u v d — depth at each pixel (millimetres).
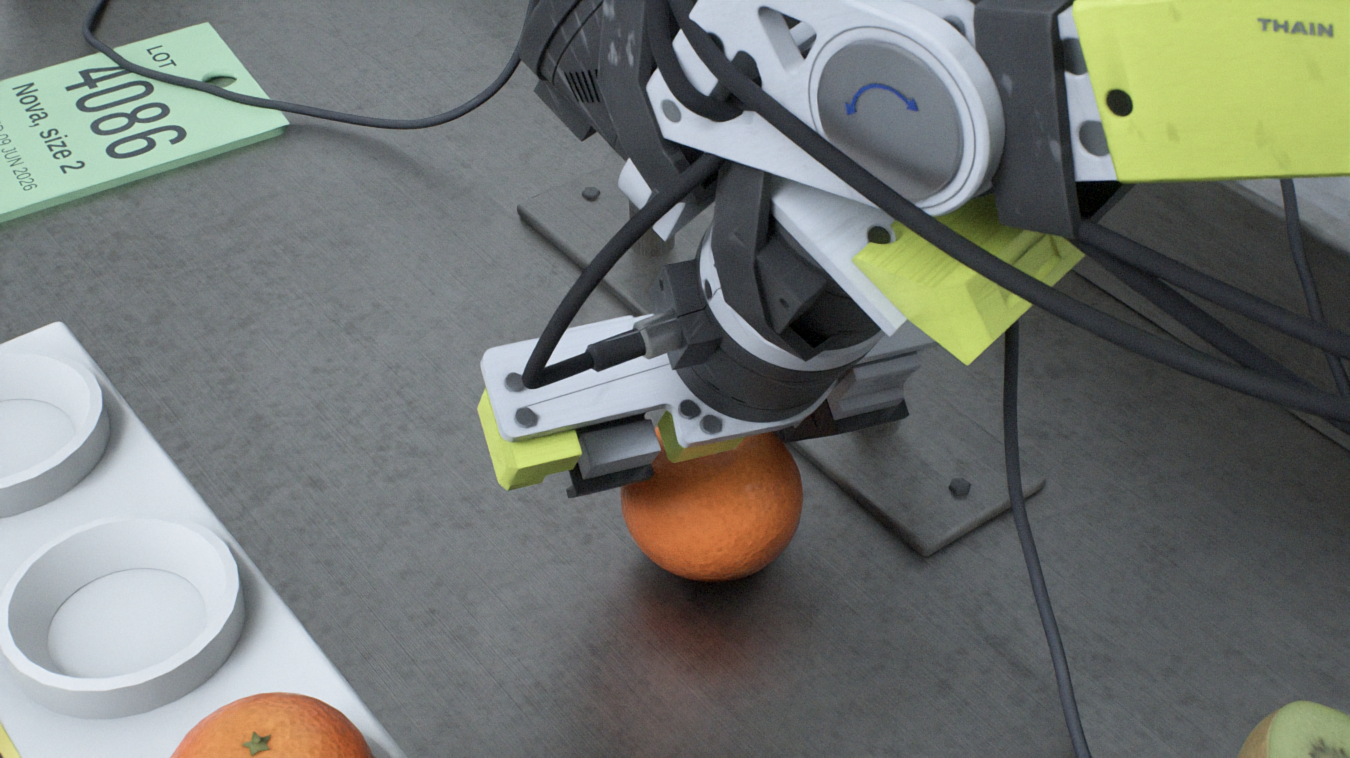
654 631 613
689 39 411
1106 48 352
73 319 746
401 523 654
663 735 580
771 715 585
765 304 449
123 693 568
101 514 643
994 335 420
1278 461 668
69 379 682
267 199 807
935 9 379
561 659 604
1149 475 664
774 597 623
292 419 697
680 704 589
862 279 432
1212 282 366
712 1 405
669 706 589
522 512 657
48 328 723
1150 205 702
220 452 684
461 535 648
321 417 698
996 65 372
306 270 768
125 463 663
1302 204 653
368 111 860
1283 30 325
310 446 685
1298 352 670
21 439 674
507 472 532
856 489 654
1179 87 346
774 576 630
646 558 638
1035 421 687
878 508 647
